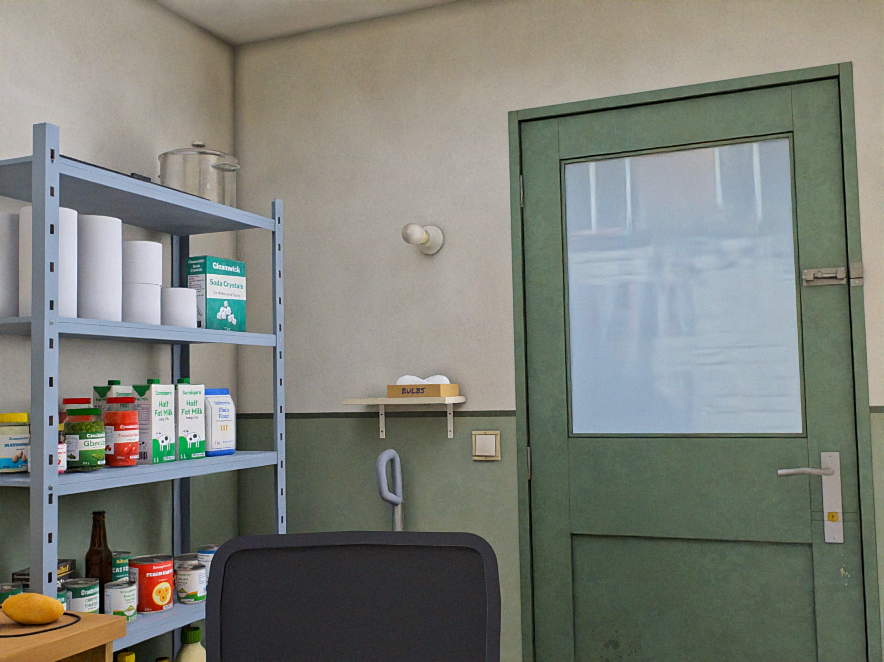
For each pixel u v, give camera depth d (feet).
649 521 7.912
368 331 9.030
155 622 6.626
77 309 6.403
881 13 7.357
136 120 8.372
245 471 9.508
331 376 9.168
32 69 7.287
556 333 8.320
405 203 8.941
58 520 7.324
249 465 7.775
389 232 8.993
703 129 7.898
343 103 9.271
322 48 9.401
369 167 9.117
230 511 9.406
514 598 8.307
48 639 4.699
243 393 9.569
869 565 7.180
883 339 7.233
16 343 7.025
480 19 8.726
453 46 8.823
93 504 7.677
